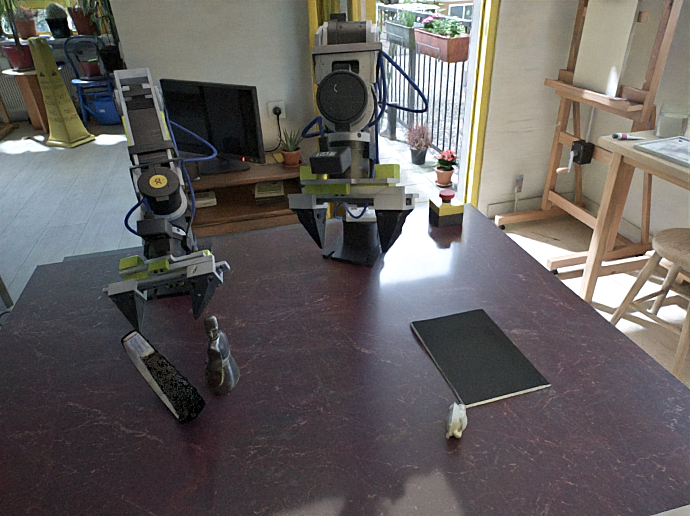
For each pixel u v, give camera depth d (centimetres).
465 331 88.7
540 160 293.3
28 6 511.0
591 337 87.1
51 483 65.9
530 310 94.4
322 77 62.5
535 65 263.2
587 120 287.8
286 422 73.0
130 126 90.5
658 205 252.3
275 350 87.0
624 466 65.0
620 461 65.7
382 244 67.9
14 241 300.6
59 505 63.1
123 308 76.9
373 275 107.0
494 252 113.7
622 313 196.5
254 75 230.9
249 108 199.7
